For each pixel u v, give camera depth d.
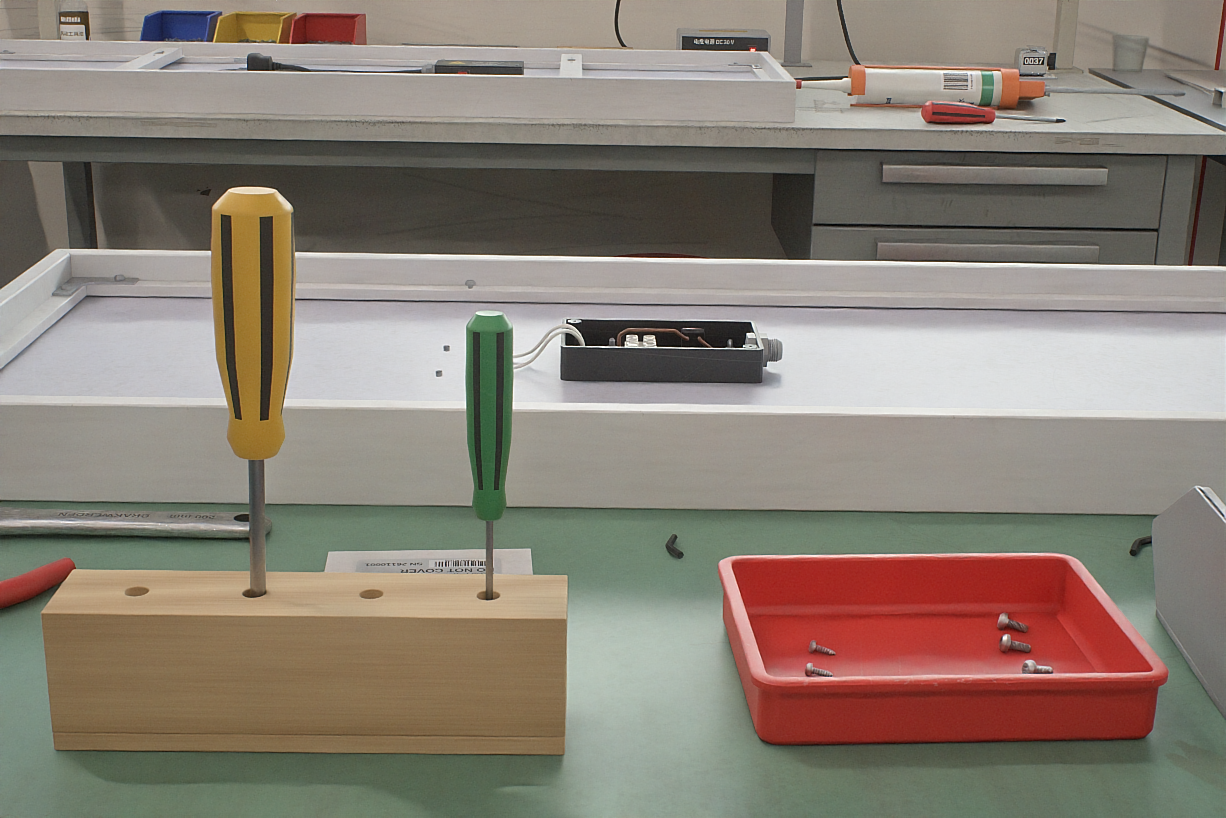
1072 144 2.228
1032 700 0.658
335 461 0.887
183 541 0.844
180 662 0.635
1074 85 2.697
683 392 1.010
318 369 1.042
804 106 2.405
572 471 0.891
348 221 3.107
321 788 0.623
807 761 0.649
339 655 0.635
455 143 2.250
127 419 0.878
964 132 2.221
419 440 0.884
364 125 2.208
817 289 1.218
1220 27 2.979
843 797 0.624
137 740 0.645
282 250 0.606
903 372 1.059
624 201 3.102
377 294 1.201
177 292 1.198
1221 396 1.023
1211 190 3.110
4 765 0.635
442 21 2.998
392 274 1.211
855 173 2.263
